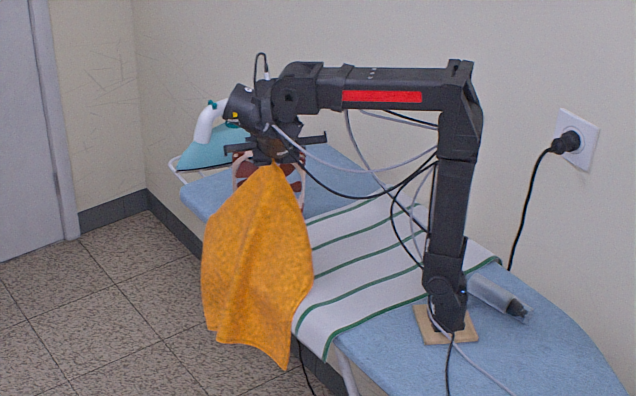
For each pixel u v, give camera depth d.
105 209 3.151
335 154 1.856
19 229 2.997
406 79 1.156
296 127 1.290
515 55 1.433
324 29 1.897
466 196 1.224
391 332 1.408
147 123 2.974
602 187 1.363
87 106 2.872
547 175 1.467
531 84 1.425
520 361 1.336
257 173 1.517
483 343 1.374
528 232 1.559
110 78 2.860
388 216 1.664
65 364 2.622
